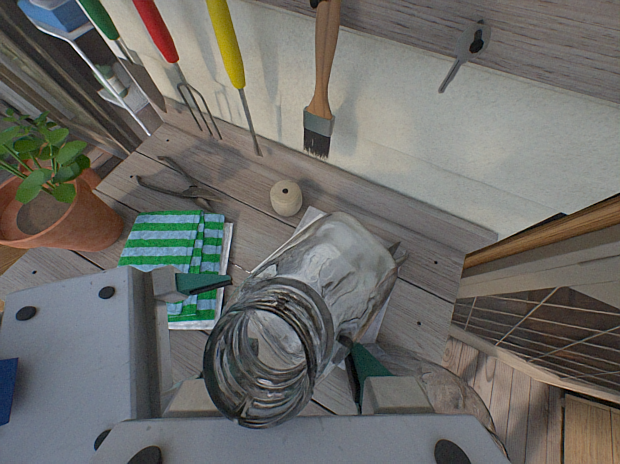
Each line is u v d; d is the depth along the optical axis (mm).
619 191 290
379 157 435
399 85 308
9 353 93
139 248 472
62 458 84
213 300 450
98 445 86
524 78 236
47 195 436
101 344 100
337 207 561
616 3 165
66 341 98
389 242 521
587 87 206
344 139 439
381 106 342
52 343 97
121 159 1699
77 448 85
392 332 448
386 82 312
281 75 378
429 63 274
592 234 343
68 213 389
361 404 76
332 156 491
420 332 448
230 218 546
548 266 411
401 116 340
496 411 1103
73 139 1773
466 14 203
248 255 509
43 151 403
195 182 587
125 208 554
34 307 101
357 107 361
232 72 331
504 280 521
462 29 212
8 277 485
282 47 340
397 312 463
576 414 1032
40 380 91
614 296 401
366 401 67
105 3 431
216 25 280
